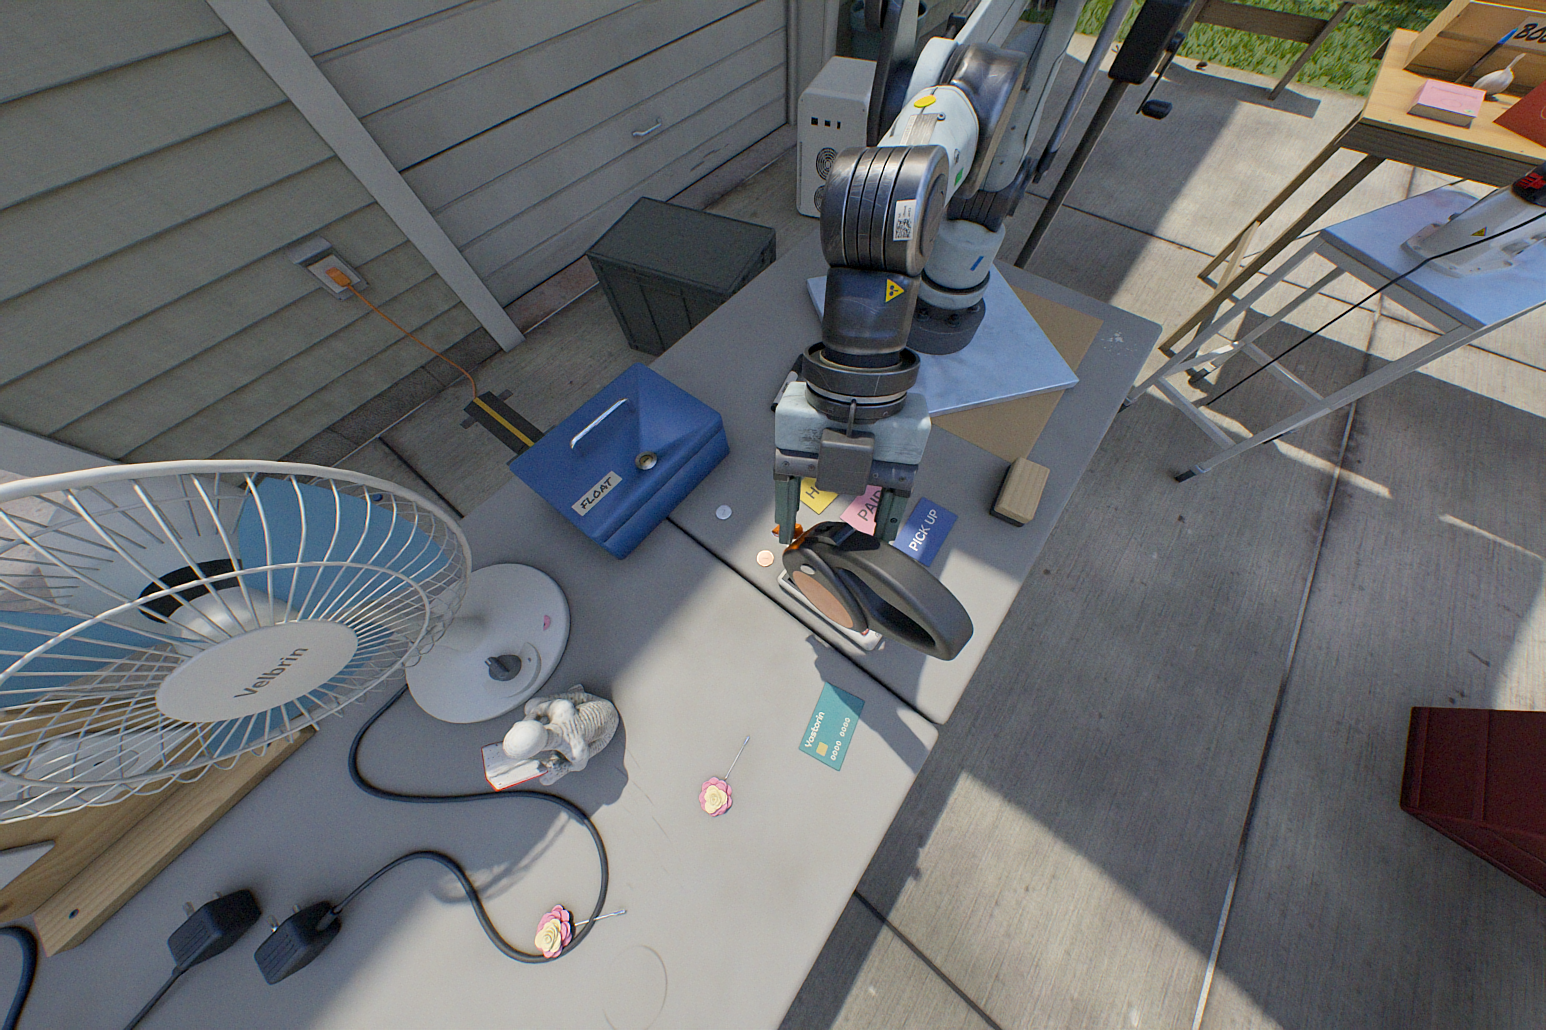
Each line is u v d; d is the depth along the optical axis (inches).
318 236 45.43
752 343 28.31
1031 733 43.26
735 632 19.95
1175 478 55.50
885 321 7.43
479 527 22.65
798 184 78.42
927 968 35.73
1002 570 21.04
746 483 23.53
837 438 8.56
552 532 22.43
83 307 37.22
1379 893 37.28
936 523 22.13
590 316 72.11
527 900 15.77
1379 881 37.63
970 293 23.23
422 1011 14.52
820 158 74.80
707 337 28.64
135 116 34.19
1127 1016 34.25
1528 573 49.55
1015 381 25.47
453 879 16.09
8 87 29.93
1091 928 36.63
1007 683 45.39
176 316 41.51
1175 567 50.69
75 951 15.38
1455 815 36.66
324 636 10.13
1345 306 69.68
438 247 53.72
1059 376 25.58
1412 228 36.24
